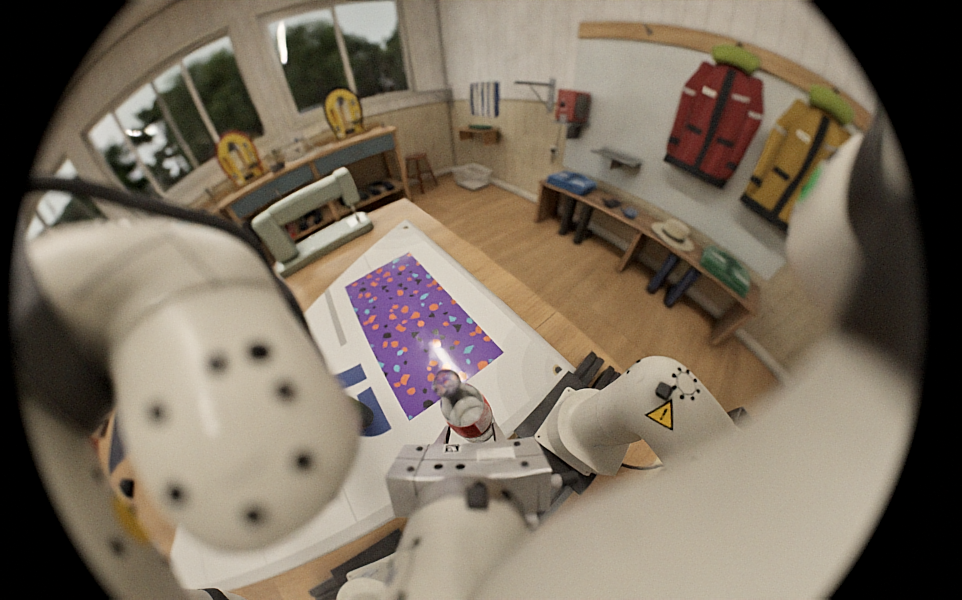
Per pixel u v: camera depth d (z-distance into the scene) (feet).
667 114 2.640
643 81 2.546
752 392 2.615
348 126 5.982
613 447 0.899
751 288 2.664
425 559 0.191
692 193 3.158
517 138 6.171
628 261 4.785
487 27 3.881
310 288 2.378
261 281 0.202
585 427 0.836
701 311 4.014
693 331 3.727
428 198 8.048
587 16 2.238
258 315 0.169
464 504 0.300
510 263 5.334
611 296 4.503
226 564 0.582
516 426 1.368
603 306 4.354
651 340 3.743
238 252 0.181
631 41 2.102
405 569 0.183
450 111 7.626
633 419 0.533
